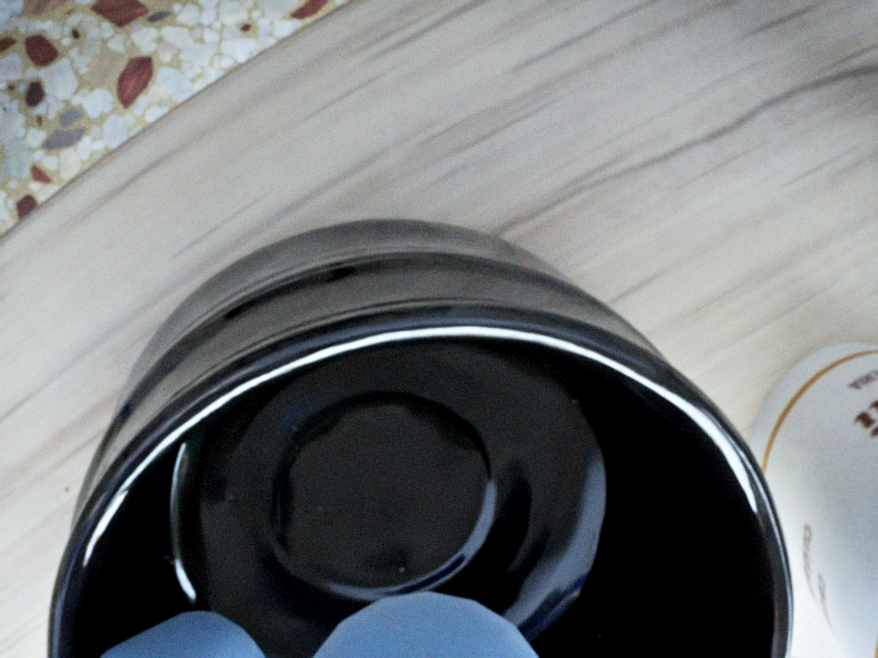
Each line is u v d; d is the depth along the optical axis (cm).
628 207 20.7
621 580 22.6
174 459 20.2
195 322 16.2
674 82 19.4
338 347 13.1
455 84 18.7
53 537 22.0
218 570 21.8
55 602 13.9
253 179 19.0
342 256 16.0
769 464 22.8
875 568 17.8
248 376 13.0
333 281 15.0
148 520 20.4
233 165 18.8
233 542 21.6
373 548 22.5
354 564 22.6
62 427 20.8
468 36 18.2
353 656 7.8
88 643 14.8
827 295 22.5
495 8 18.0
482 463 21.9
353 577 22.7
